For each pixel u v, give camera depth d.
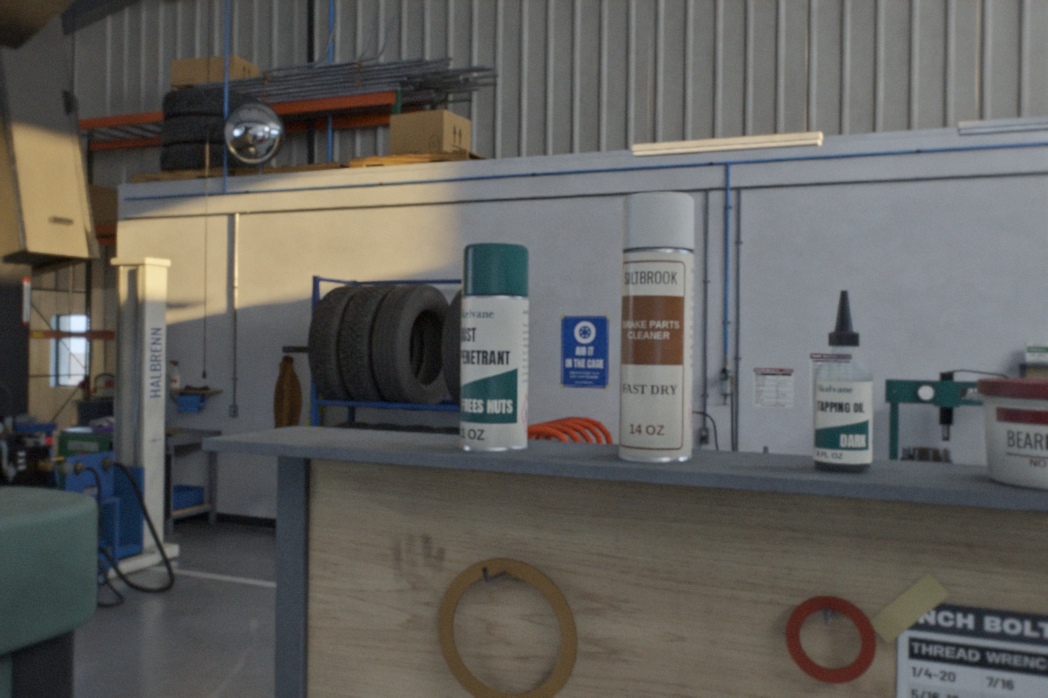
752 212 7.168
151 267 7.530
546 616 0.938
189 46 11.974
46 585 1.031
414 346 8.040
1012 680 0.776
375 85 9.702
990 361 6.534
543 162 7.834
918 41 8.654
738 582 0.865
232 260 9.080
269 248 8.911
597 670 0.917
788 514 0.848
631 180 7.539
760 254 7.144
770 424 7.110
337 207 8.588
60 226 6.688
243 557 7.701
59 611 1.048
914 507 0.807
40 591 1.024
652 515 0.896
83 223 6.885
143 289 7.498
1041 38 8.271
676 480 0.756
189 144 9.391
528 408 7.877
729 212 7.221
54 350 12.938
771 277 7.112
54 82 6.886
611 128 9.797
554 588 0.907
